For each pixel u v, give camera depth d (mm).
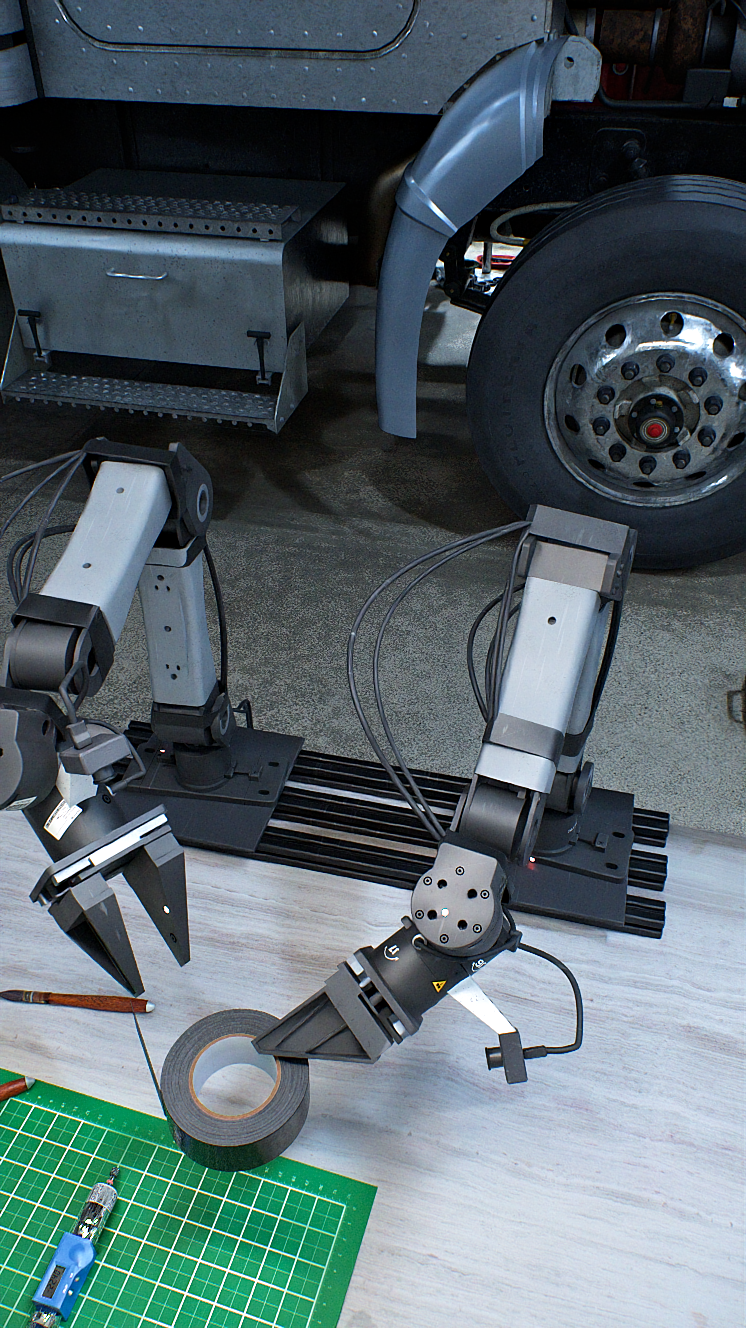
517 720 821
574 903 1080
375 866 1130
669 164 2949
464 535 3228
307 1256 847
